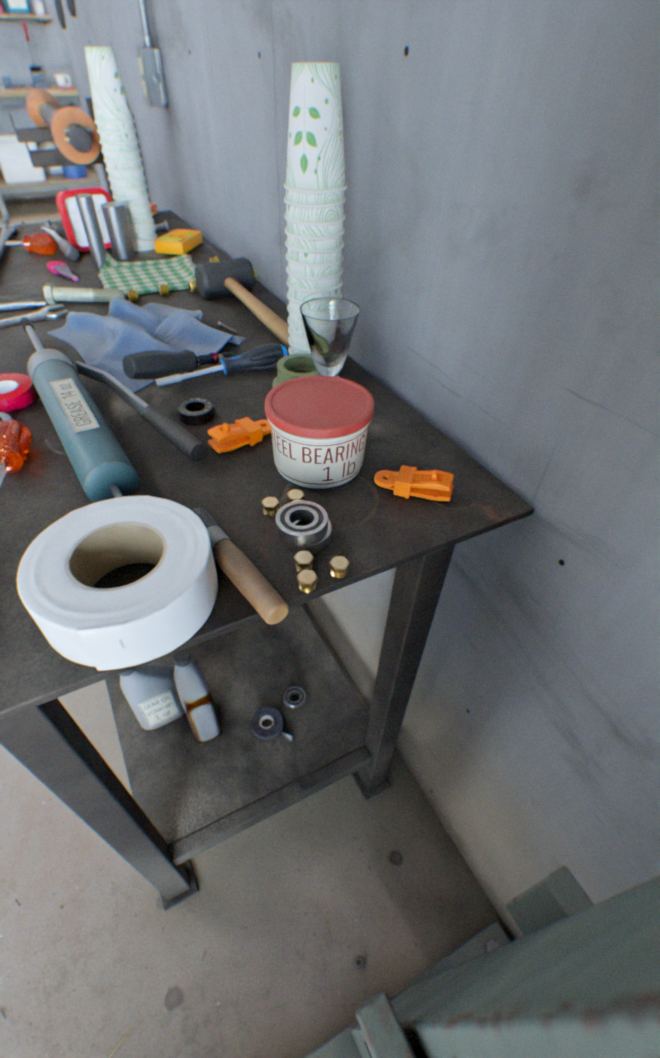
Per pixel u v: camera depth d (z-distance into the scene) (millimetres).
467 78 478
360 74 606
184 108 1163
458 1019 261
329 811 1174
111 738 1288
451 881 1080
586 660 582
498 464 608
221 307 942
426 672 972
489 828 945
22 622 434
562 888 389
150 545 461
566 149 416
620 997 126
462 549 733
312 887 1069
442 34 487
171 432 586
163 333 824
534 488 568
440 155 536
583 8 372
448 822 1117
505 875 948
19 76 4667
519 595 651
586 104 391
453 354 617
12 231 1238
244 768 1042
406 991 843
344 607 1279
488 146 481
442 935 1014
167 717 1085
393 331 713
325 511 496
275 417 516
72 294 929
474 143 494
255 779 1027
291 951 993
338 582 471
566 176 423
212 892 1060
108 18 1480
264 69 797
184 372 759
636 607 498
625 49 357
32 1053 889
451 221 552
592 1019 127
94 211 1013
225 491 563
